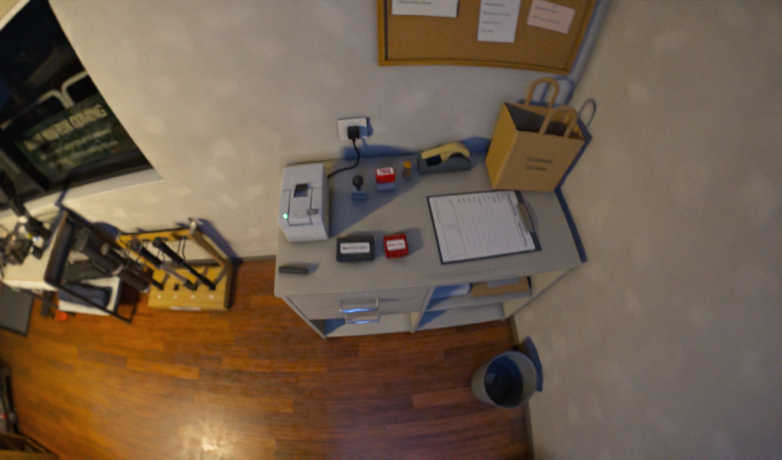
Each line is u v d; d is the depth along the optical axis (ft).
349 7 1.913
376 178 2.957
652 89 1.561
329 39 2.142
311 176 2.758
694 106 1.201
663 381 1.525
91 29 1.479
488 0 1.833
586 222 2.732
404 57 2.313
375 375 4.478
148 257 3.753
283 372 4.502
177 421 3.959
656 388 1.585
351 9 1.929
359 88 2.598
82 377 4.113
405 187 3.155
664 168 1.610
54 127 2.497
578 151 2.515
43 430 3.231
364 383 4.418
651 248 1.820
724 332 1.027
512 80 2.541
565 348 3.107
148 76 2.082
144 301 5.059
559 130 2.825
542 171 2.826
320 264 2.761
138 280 4.814
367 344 4.728
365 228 2.932
